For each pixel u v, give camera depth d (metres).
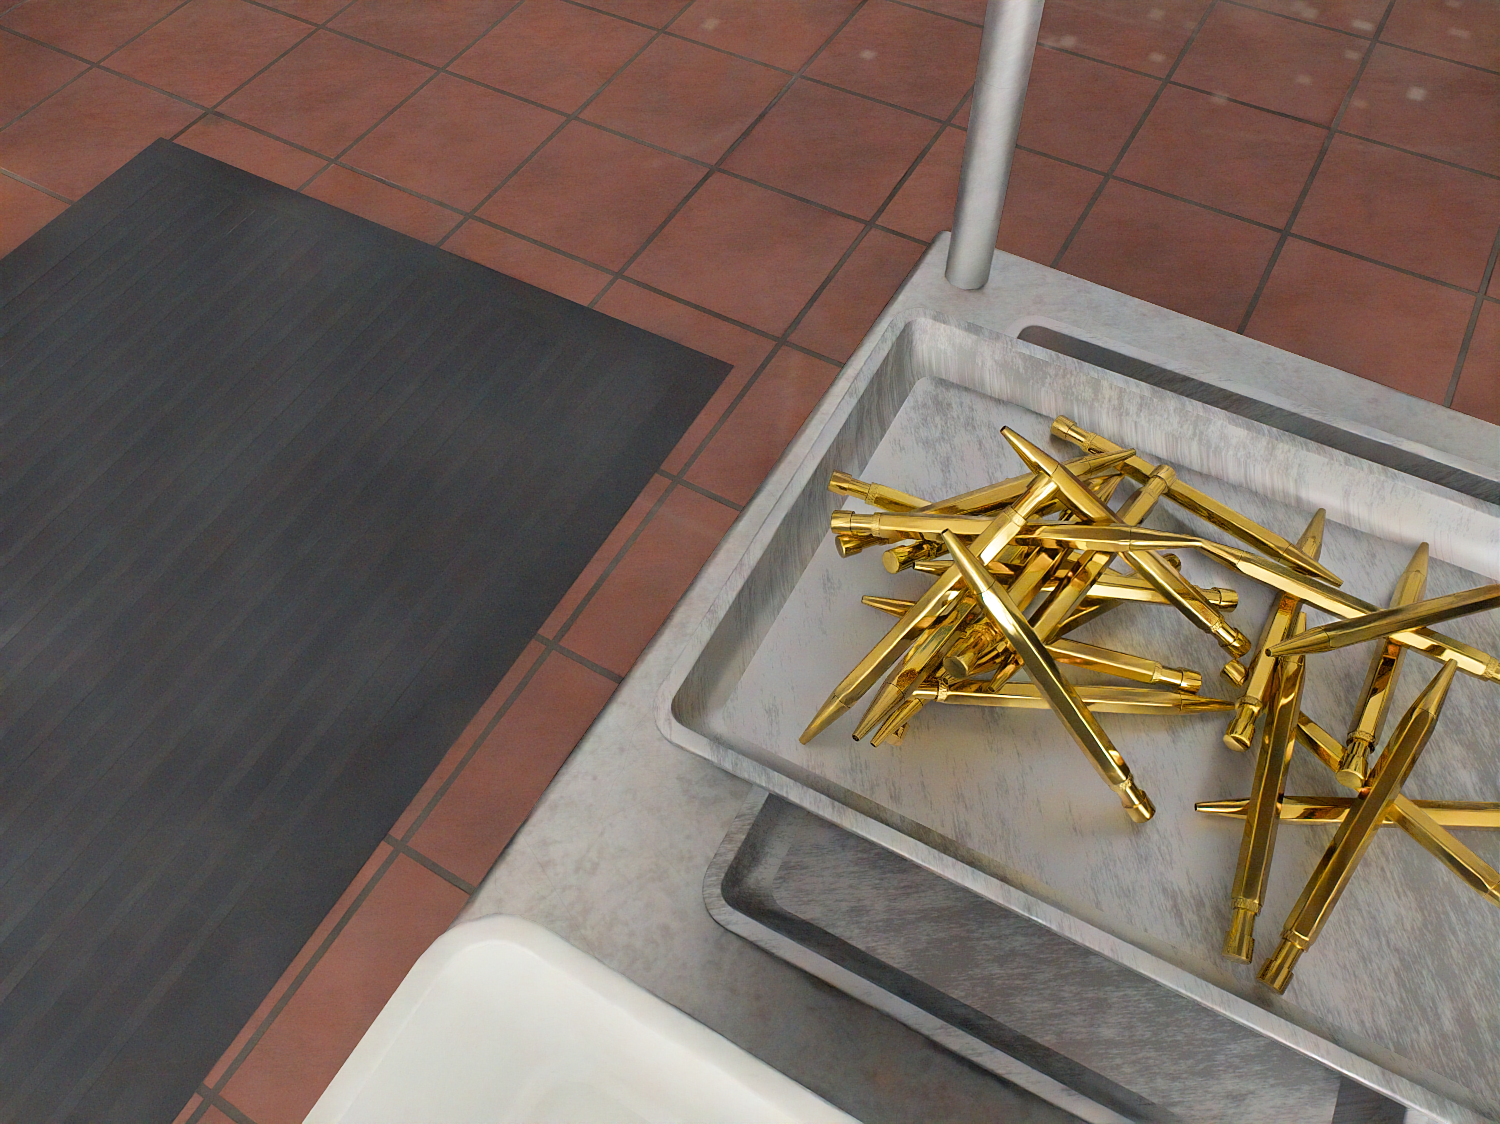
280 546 0.759
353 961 0.614
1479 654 0.416
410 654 0.711
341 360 0.851
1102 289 0.603
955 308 0.598
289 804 0.658
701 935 0.422
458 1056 0.331
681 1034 0.291
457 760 0.677
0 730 0.687
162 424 0.820
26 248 0.933
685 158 0.983
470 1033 0.333
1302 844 0.406
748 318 0.875
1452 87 1.014
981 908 0.421
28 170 0.993
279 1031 0.595
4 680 0.706
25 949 0.616
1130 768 0.424
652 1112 0.384
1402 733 0.394
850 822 0.393
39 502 0.784
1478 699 0.436
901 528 0.430
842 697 0.420
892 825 0.409
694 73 1.050
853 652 0.453
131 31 1.107
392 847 0.649
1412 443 0.510
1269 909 0.394
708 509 0.775
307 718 0.688
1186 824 0.411
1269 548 0.456
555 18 1.104
